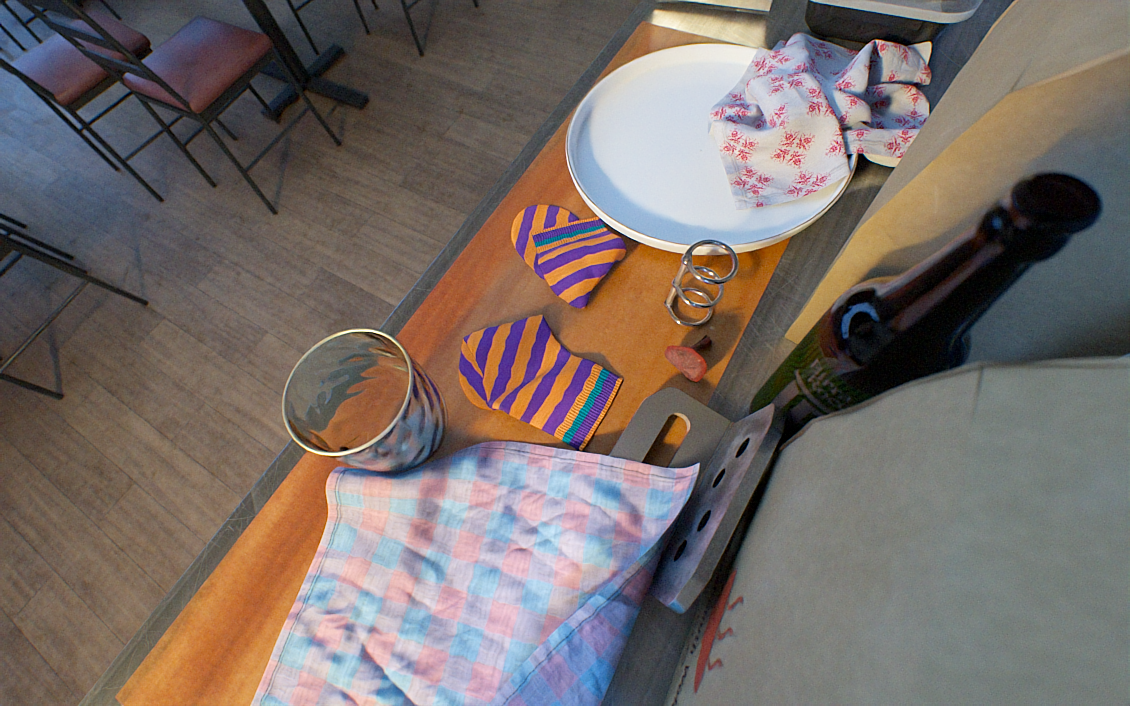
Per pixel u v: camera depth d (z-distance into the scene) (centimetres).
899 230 23.6
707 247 37.5
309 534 34.1
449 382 37.9
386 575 32.3
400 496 32.3
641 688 28.2
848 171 38.5
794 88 40.2
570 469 32.9
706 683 20.0
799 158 40.8
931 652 10.5
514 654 29.4
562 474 33.0
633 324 38.2
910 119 43.7
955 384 13.8
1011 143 18.2
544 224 43.2
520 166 47.0
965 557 11.1
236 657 31.3
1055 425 11.2
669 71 48.7
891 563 12.6
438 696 29.0
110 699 31.1
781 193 40.8
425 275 42.7
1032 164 18.4
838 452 18.1
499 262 42.3
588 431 34.7
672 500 30.4
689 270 32.3
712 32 52.1
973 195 20.5
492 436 35.6
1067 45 16.6
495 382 36.9
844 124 40.3
